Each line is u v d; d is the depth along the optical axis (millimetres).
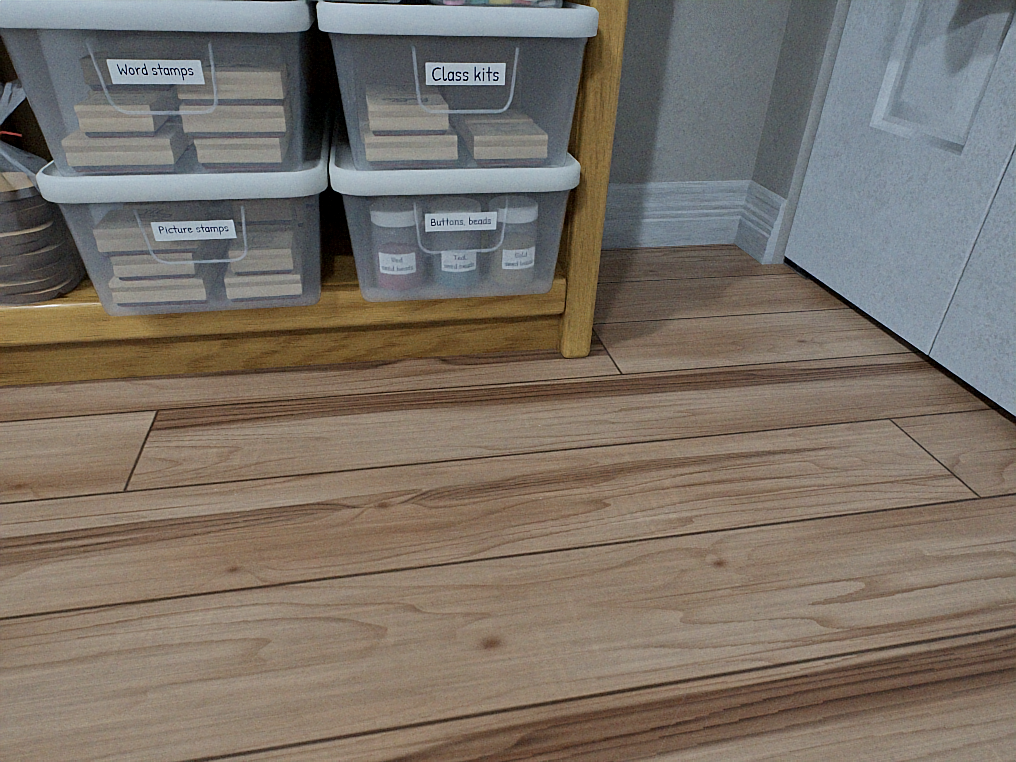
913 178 739
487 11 496
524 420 637
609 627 441
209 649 418
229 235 557
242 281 595
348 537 502
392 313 668
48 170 526
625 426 634
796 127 913
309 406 645
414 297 636
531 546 500
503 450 597
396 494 544
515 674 410
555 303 697
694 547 505
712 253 1024
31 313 601
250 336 681
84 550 483
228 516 517
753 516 535
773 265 991
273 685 399
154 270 577
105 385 664
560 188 579
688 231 1039
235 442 594
